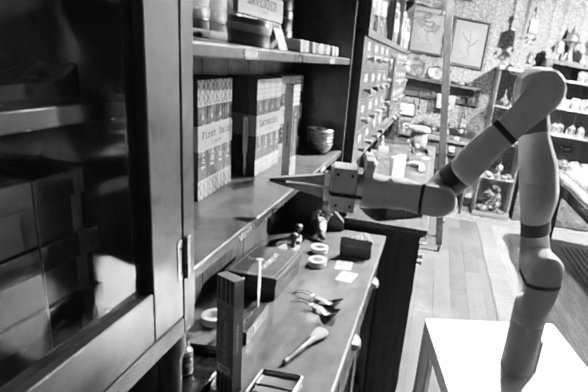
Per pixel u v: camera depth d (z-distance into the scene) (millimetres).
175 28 429
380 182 991
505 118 985
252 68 1276
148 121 411
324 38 1581
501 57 5282
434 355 1289
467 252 4302
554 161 1068
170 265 487
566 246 4946
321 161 1489
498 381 1192
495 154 1012
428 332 1370
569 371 1289
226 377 881
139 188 428
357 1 1550
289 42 1119
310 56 1122
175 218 482
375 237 1799
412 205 1012
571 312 3479
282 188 1145
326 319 1195
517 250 4568
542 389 1192
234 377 879
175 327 519
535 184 1062
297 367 999
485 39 5202
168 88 433
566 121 5488
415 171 2841
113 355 414
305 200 1765
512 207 5605
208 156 978
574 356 1367
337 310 1217
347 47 1589
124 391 439
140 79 398
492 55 5276
